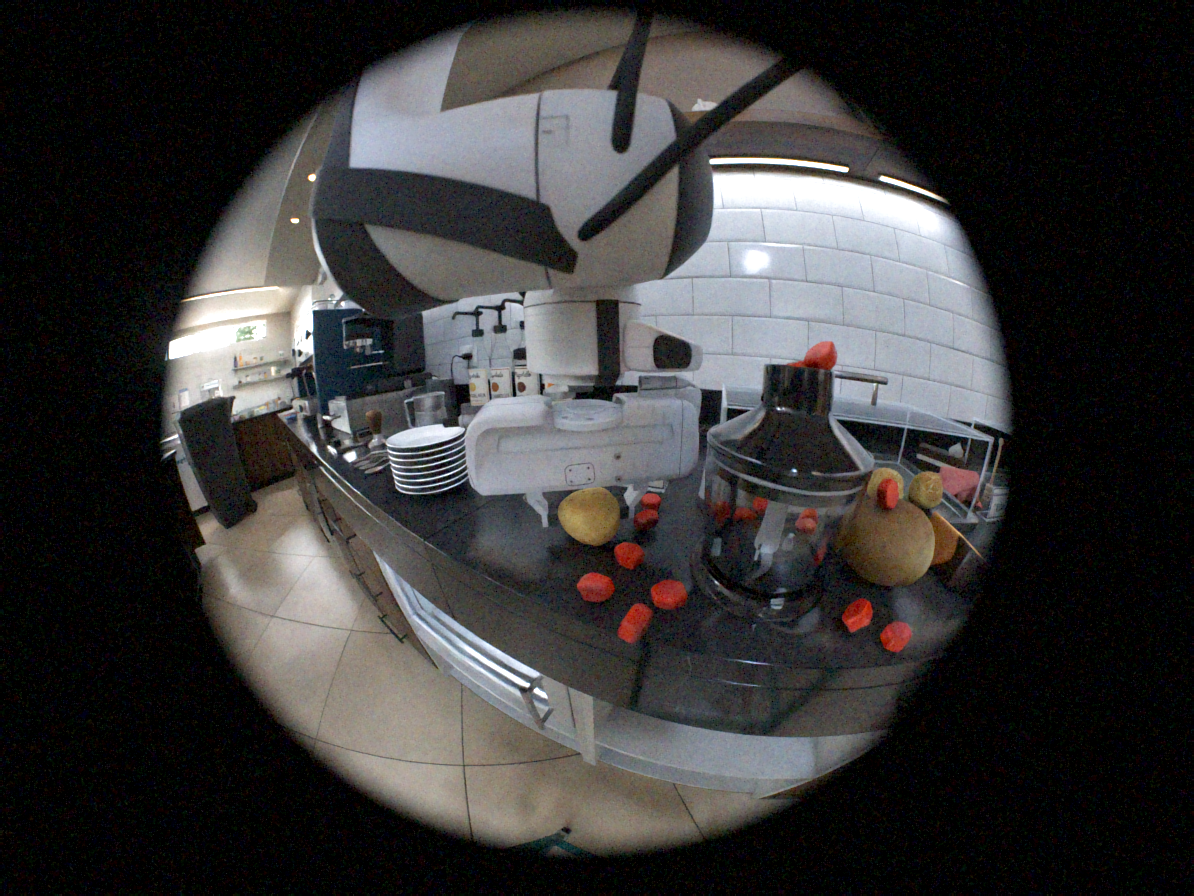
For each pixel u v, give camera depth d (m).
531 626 0.200
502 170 0.060
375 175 0.051
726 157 0.437
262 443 1.960
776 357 0.588
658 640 0.148
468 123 0.051
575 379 0.189
